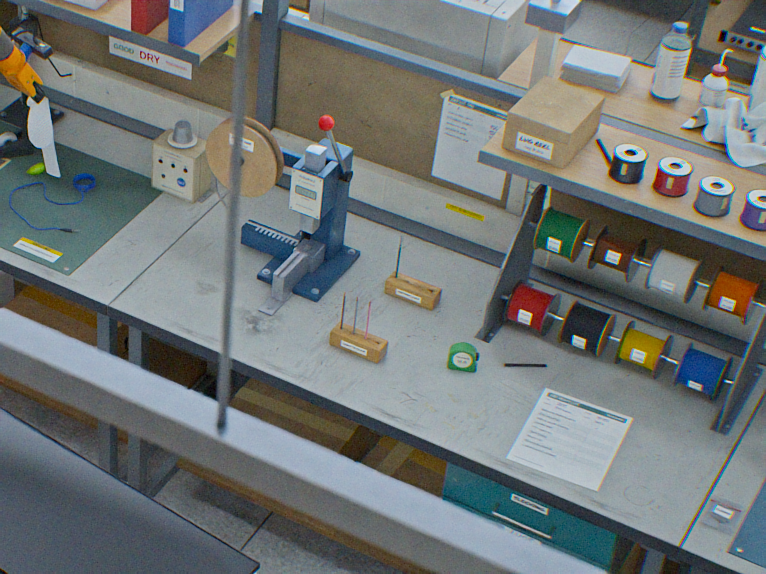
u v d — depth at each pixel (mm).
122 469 4832
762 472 3805
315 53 4449
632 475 3793
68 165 4714
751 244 3695
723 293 3890
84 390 1551
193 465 4819
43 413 5262
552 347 4134
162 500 4976
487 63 4345
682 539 3645
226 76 4664
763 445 3873
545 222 4067
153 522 3427
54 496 3481
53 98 4980
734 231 3731
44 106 4365
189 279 4327
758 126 3971
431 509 1419
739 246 3715
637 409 3963
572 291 4297
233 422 1499
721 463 3826
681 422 3930
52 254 4397
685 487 3765
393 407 3960
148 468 5079
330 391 4001
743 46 6041
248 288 4301
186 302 4255
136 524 3422
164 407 1514
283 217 4540
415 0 4362
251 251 4421
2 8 5005
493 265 4387
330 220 4273
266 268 4336
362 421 3956
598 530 3782
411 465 4541
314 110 4556
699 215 3776
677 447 3865
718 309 4141
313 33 4402
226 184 4319
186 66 4723
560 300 4125
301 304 4253
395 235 4482
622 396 3998
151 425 1524
